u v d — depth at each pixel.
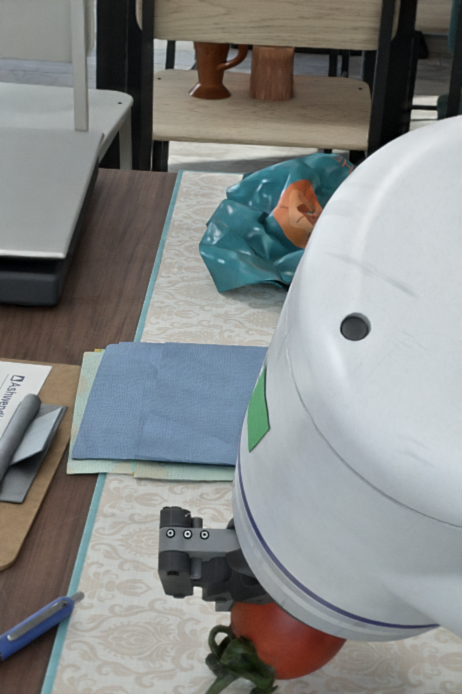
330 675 0.650
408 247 0.303
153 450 0.801
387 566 0.348
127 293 1.030
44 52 2.124
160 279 1.052
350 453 0.303
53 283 0.981
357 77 4.438
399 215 0.305
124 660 0.653
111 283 1.044
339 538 0.351
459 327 0.297
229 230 1.053
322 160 1.121
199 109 2.493
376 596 0.380
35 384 0.888
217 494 0.786
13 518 0.752
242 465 0.416
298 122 2.451
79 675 0.642
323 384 0.299
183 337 0.965
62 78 4.271
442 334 0.296
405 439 0.290
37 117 2.406
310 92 2.623
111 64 2.755
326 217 0.310
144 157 2.369
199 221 1.164
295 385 0.319
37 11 2.090
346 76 3.703
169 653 0.659
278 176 1.108
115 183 1.241
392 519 0.314
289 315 0.322
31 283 0.980
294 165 1.104
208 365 0.909
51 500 0.775
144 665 0.651
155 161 2.782
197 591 0.704
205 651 0.662
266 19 2.260
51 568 0.718
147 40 2.262
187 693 0.635
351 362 0.294
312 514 0.354
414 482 0.292
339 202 0.310
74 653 0.656
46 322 0.979
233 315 1.001
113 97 2.534
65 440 0.829
